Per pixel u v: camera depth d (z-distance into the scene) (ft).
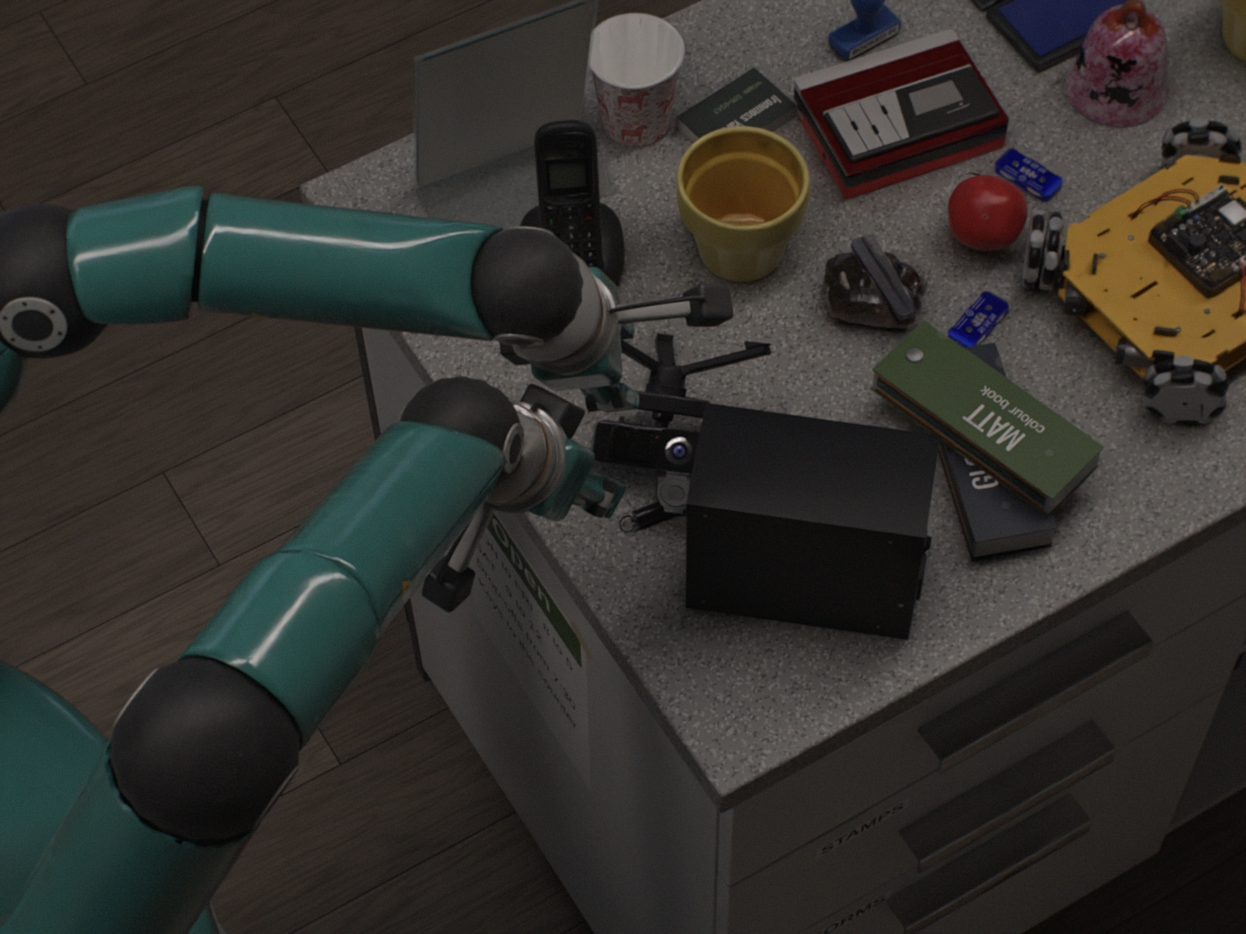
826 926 7.393
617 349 5.528
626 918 8.085
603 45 6.926
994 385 6.382
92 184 10.811
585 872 8.334
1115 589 6.362
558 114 6.906
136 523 9.932
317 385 10.260
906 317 6.575
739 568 6.062
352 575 4.402
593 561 6.343
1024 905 8.365
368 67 11.130
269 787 4.209
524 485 5.071
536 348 5.181
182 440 10.131
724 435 5.948
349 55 11.167
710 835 6.568
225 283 4.963
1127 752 7.675
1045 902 8.476
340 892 9.118
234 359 10.331
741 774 6.034
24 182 10.822
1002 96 7.106
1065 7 7.217
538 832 8.753
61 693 9.548
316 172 10.829
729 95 7.060
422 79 6.401
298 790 9.329
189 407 10.212
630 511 6.417
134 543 9.885
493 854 9.188
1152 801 8.236
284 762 4.228
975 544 6.275
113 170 10.849
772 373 6.630
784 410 6.570
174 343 10.376
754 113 7.025
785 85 7.136
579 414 5.362
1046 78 7.138
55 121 10.994
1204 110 7.072
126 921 4.384
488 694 8.374
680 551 6.355
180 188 5.008
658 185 6.957
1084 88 7.015
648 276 6.797
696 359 6.656
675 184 6.958
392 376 7.379
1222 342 6.478
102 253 4.939
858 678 6.164
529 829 8.882
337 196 6.951
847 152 6.832
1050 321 6.705
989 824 7.094
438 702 9.511
